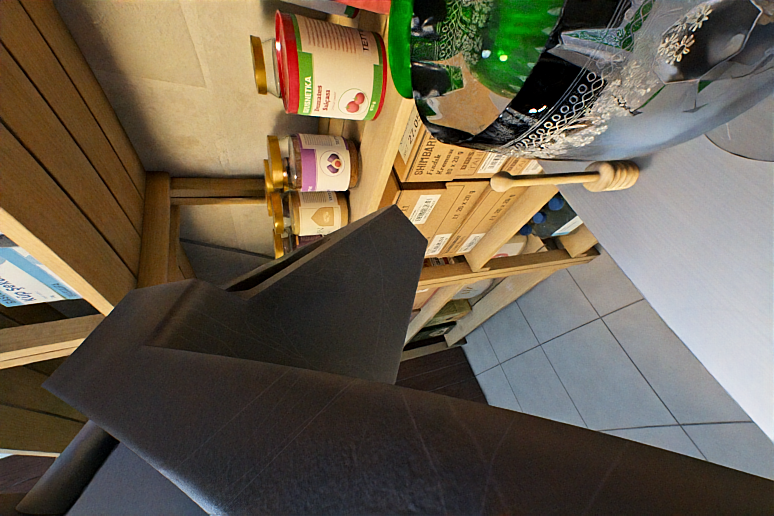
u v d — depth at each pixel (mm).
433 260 1026
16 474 1276
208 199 859
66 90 513
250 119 757
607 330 1162
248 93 709
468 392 1826
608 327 1157
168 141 753
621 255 234
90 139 551
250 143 808
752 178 179
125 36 589
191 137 758
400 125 399
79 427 1222
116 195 609
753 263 182
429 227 742
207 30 606
